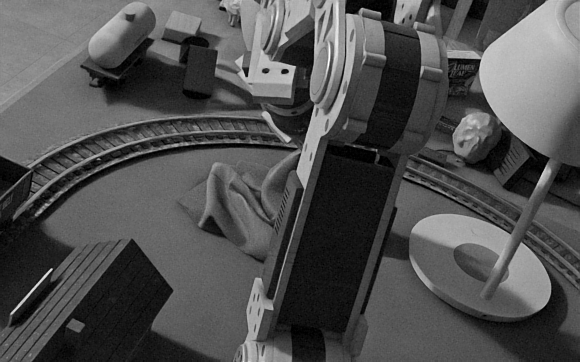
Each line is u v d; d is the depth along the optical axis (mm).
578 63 946
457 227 1231
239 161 1227
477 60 1564
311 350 686
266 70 912
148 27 1319
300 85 912
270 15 853
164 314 971
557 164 1017
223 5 1592
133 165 1165
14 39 2867
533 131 992
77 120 1208
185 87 1311
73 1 3183
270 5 883
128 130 1210
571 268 1245
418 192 1307
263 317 674
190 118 1271
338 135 627
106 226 1056
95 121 1219
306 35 787
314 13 726
